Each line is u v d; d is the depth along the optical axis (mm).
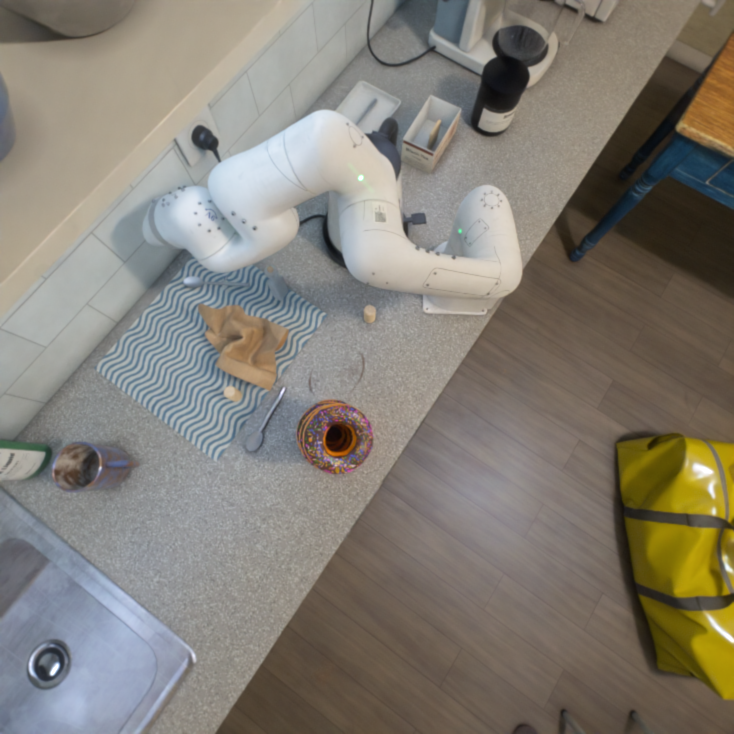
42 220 285
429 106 958
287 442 811
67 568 753
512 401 1754
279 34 792
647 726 1405
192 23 327
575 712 1486
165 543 766
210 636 730
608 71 1031
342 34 947
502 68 880
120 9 315
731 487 1345
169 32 325
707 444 1405
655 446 1519
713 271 1902
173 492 787
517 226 926
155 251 841
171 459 802
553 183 953
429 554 1609
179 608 740
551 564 1602
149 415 822
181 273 894
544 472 1685
